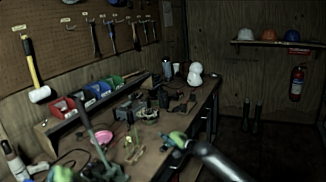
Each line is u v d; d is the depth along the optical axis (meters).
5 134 0.682
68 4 0.918
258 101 2.304
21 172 0.598
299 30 1.816
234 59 2.350
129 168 0.742
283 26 1.899
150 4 1.665
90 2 1.056
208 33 2.387
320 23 1.650
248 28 2.117
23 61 0.737
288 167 1.579
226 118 2.674
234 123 2.519
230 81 2.486
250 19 2.064
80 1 0.987
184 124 1.035
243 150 1.968
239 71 2.375
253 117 2.501
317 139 1.844
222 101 2.651
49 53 0.862
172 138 0.735
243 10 2.063
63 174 0.338
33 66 0.737
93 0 1.074
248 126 2.335
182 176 1.506
